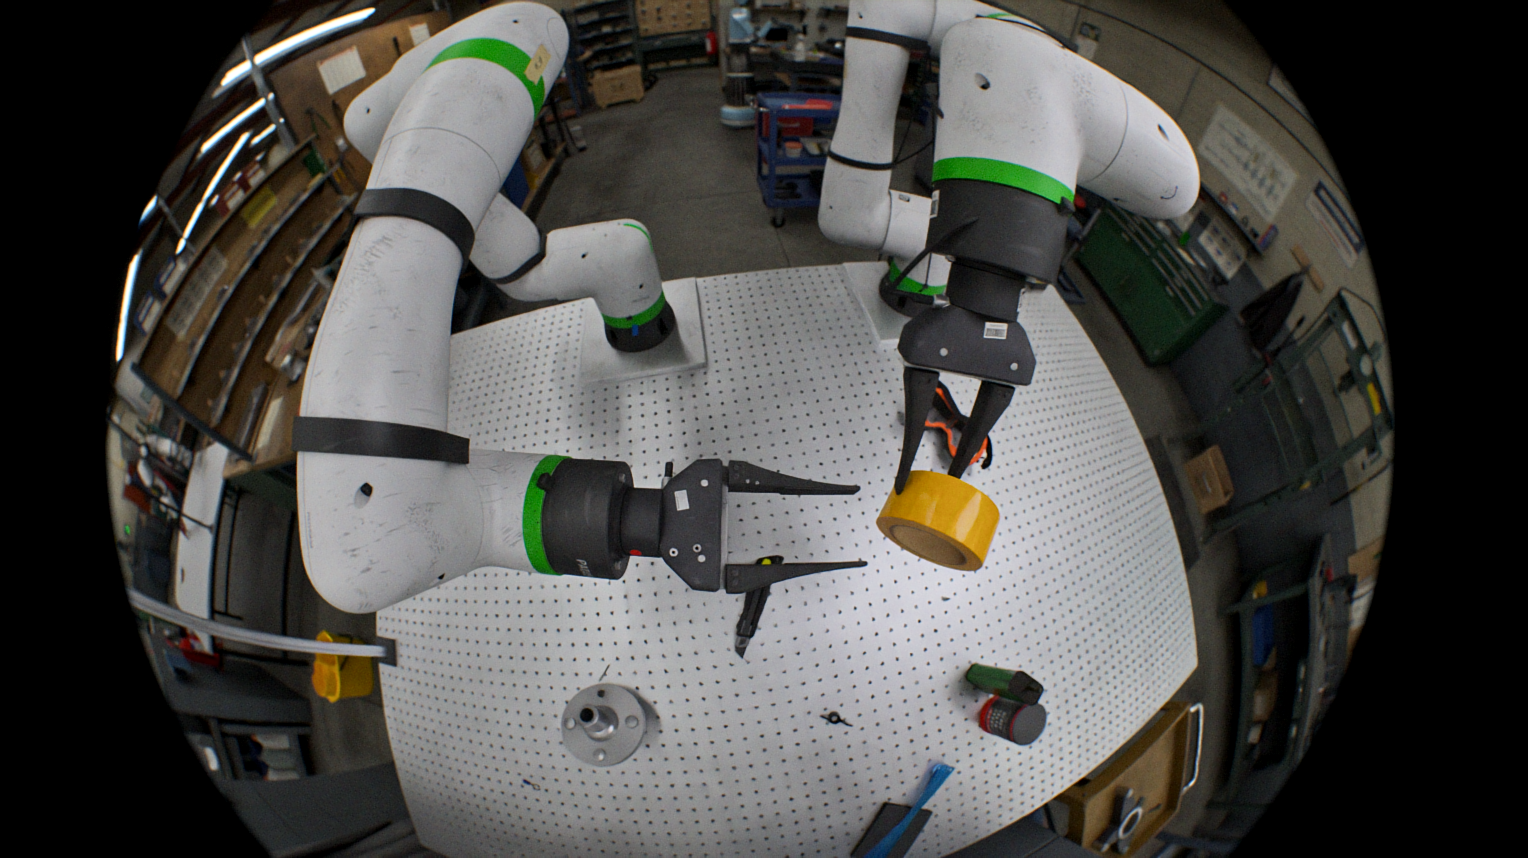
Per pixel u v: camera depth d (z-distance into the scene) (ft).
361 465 0.395
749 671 1.602
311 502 0.331
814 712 1.498
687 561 0.872
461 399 2.323
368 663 3.335
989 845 1.215
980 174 0.529
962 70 0.449
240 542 3.726
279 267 2.159
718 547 0.900
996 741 1.319
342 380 0.376
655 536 0.878
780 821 1.209
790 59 7.457
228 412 1.508
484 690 1.463
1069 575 1.716
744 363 2.404
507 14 0.446
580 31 13.455
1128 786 0.965
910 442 0.935
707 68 17.397
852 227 2.024
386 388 0.439
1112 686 1.324
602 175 9.253
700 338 2.431
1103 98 0.323
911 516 0.941
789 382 2.336
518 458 0.874
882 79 1.254
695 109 12.176
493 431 2.199
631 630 1.686
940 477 0.959
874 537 1.897
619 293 1.946
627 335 2.272
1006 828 1.319
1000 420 2.208
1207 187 2.913
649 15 13.577
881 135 1.536
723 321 2.571
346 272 0.392
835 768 1.348
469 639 1.592
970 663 1.555
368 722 2.858
